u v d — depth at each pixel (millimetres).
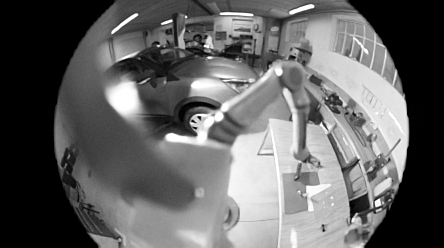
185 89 1177
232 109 281
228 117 288
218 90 1189
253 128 2098
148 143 65
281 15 2566
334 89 1712
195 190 160
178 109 1369
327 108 1258
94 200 559
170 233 100
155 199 71
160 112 1483
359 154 641
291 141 970
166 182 81
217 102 1275
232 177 1424
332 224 363
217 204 149
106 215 531
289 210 539
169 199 89
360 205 591
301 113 306
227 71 1284
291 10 1718
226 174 191
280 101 2921
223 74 1215
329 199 530
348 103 1337
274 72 251
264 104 281
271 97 273
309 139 993
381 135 521
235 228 936
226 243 786
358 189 509
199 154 213
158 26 3488
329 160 799
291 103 307
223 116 290
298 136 366
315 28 1544
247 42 4809
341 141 996
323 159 813
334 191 570
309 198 577
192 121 1643
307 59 2550
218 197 158
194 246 92
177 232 105
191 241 97
